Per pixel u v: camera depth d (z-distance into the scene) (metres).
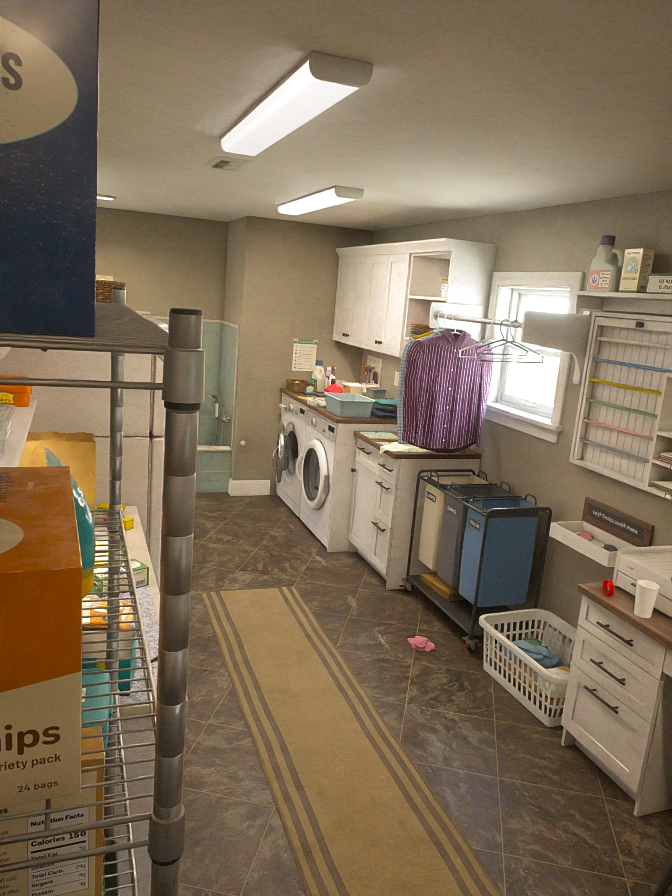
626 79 1.758
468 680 3.564
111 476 1.399
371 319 5.499
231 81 2.068
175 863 0.629
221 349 6.826
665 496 2.823
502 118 2.218
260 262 5.997
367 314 5.554
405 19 1.503
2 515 0.693
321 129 2.577
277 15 1.541
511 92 1.945
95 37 0.517
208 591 4.331
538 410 4.185
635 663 2.665
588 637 2.909
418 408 4.221
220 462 6.378
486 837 2.514
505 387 4.507
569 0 1.344
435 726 3.151
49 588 0.582
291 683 3.393
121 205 5.916
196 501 6.113
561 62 1.679
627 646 2.715
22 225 0.527
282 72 1.942
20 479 0.817
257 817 2.516
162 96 2.302
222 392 6.769
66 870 0.867
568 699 3.024
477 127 2.356
